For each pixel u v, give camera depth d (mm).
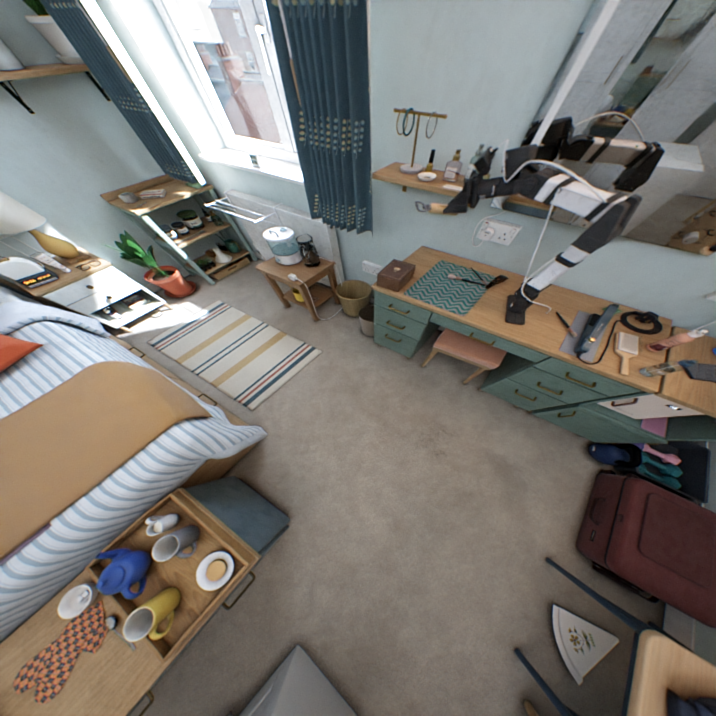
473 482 1219
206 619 667
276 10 610
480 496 1184
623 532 950
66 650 633
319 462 1278
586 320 888
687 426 910
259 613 964
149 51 1052
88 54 998
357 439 1344
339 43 599
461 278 1006
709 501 1076
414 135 807
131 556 690
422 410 1435
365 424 1391
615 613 752
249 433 1035
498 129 691
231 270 2159
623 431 1016
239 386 1532
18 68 989
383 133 848
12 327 1049
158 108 1116
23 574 619
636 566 891
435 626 940
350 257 1571
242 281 2115
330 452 1306
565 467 1254
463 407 1443
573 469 1248
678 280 788
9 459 743
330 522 1131
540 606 968
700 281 762
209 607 644
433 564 1043
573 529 1107
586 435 1221
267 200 1441
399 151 872
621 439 1082
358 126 742
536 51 548
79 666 622
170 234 1702
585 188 536
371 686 859
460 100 679
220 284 2096
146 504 806
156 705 840
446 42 601
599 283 923
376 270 1507
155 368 1389
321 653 904
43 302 1508
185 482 950
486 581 1011
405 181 817
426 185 794
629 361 791
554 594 987
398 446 1321
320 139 815
